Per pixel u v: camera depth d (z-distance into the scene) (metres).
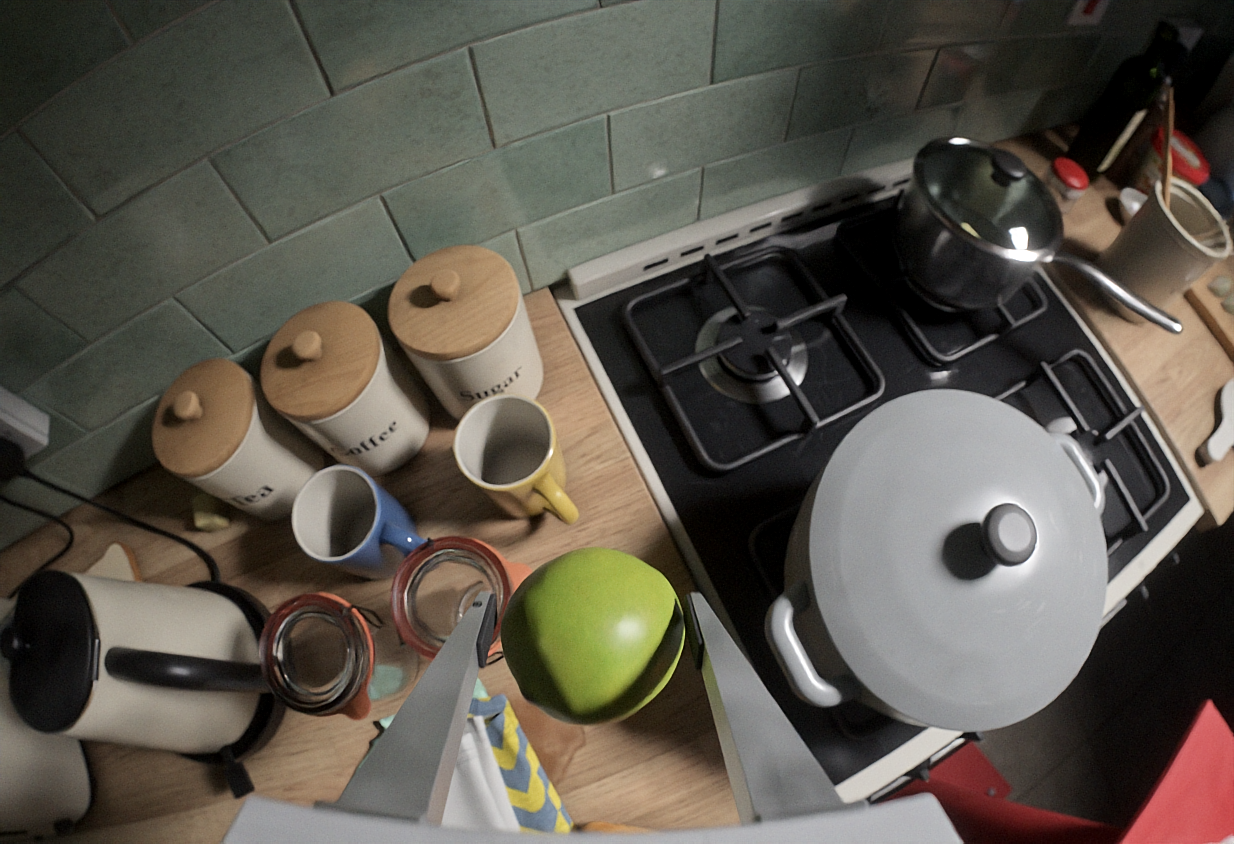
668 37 0.411
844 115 0.570
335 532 0.497
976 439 0.368
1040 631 0.309
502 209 0.505
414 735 0.135
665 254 0.624
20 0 0.167
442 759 0.129
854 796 0.419
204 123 0.304
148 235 0.346
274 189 0.377
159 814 0.399
